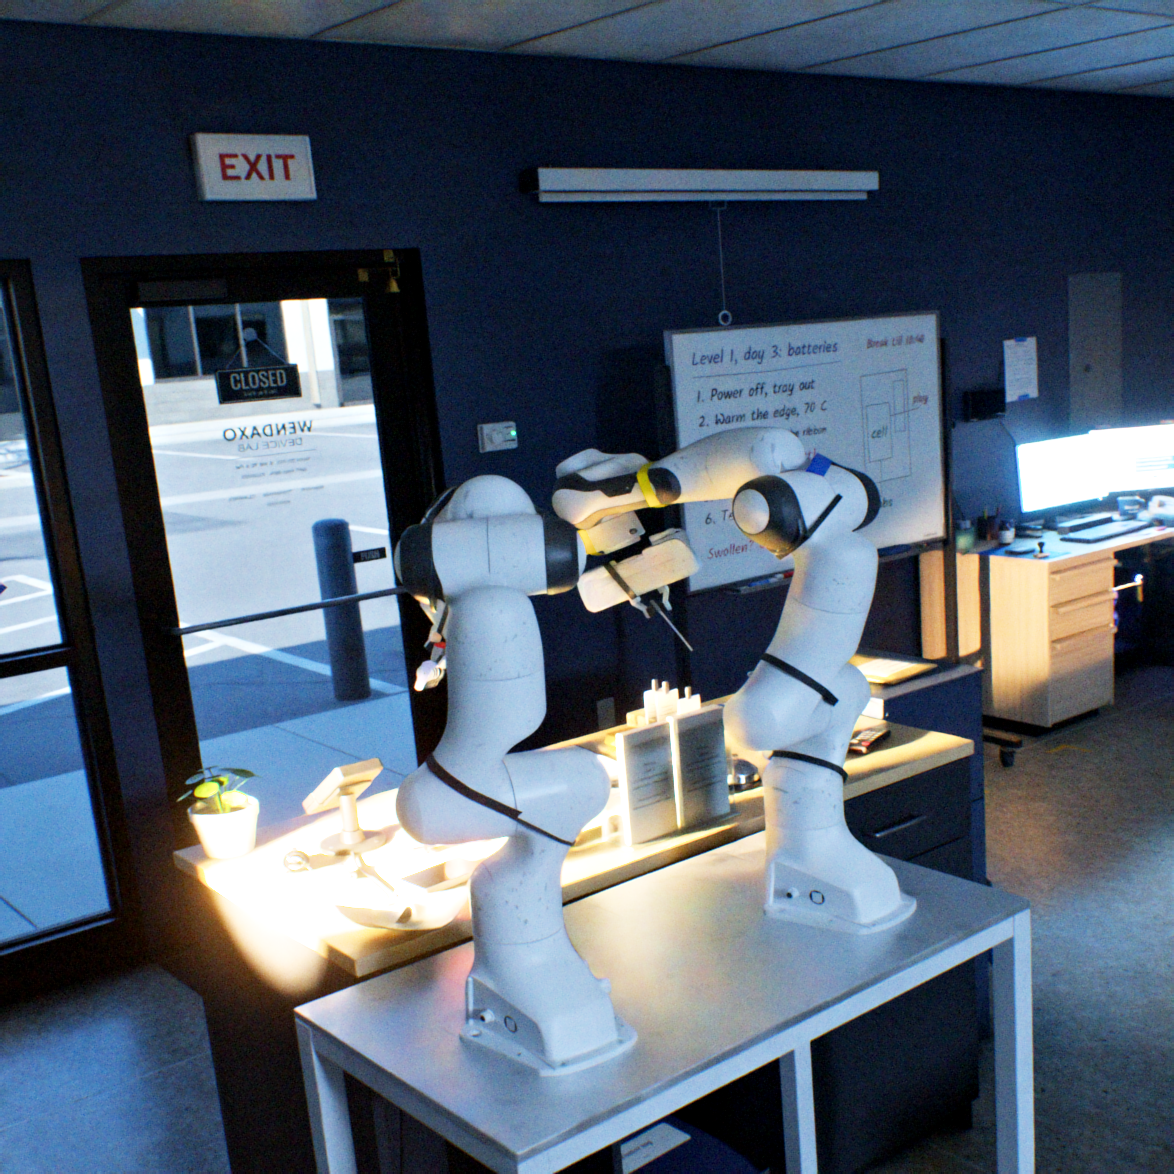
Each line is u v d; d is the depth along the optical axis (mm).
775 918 2057
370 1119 2058
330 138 4009
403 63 4114
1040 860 4314
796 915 2042
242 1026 2371
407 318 4270
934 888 2124
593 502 2183
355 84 4033
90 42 3585
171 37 3705
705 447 2061
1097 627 5544
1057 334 6149
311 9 3587
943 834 2737
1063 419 6256
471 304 4358
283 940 2162
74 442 3692
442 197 4249
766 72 4953
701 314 4920
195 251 3818
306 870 2301
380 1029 1807
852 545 1911
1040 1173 2797
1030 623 5386
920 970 1927
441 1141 2798
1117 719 5645
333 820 2538
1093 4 4182
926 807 2694
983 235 5767
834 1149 2663
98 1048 3535
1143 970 3588
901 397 4878
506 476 4520
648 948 1987
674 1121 2819
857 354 4719
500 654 1626
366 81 4052
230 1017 2405
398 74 4109
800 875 2046
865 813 2589
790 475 1939
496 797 1688
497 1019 1746
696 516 4383
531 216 4447
